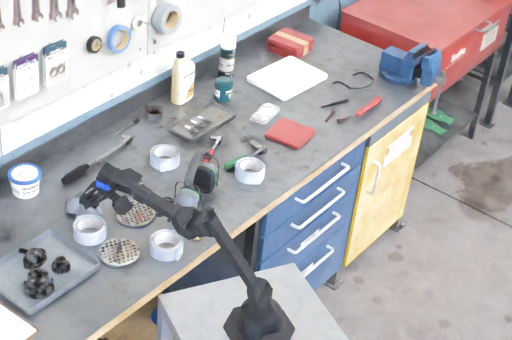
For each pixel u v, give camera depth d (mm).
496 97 5349
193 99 3697
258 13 4048
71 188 3142
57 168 3229
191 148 3408
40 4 2896
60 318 2628
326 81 3918
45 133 3228
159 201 2567
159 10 3376
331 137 3557
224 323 2713
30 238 2906
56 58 3026
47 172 3204
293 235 3494
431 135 4980
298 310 2800
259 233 3283
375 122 3679
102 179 2558
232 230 3036
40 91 3076
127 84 3500
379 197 4103
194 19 3628
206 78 3846
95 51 3175
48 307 2660
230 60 3783
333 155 3456
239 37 3999
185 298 2798
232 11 3825
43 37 2974
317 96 3806
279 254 3464
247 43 4059
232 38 3728
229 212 3114
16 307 2646
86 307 2677
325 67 4020
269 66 3938
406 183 4330
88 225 2972
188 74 3591
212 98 3717
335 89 3868
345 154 3570
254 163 3312
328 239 3813
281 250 3463
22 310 2629
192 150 3398
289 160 3402
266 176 3305
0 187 3108
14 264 2792
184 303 2780
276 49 4073
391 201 4263
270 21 4154
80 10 3064
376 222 4217
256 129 3555
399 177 4210
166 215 2560
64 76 3101
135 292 2750
